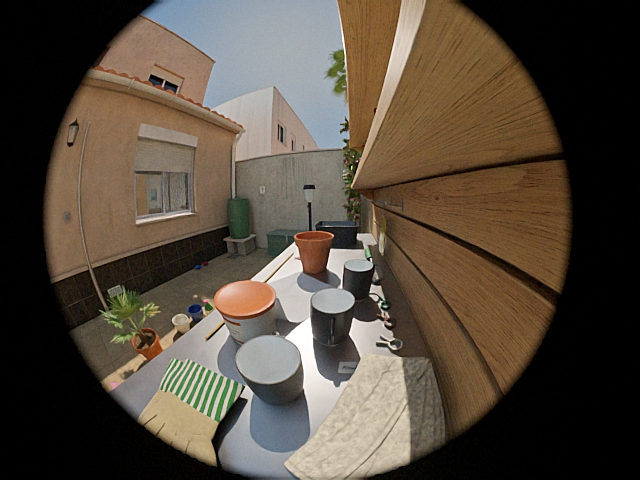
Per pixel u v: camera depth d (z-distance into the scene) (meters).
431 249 0.264
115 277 0.841
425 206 0.299
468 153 0.093
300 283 0.511
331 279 0.532
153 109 1.184
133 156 1.108
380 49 0.193
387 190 0.664
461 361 0.081
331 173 2.946
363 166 0.239
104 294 0.607
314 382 0.165
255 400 0.120
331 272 0.586
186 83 2.593
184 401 0.064
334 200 3.005
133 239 1.210
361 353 0.218
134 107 0.861
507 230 0.073
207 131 2.417
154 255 1.529
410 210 0.395
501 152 0.058
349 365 0.193
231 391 0.114
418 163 0.177
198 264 2.389
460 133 0.064
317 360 0.213
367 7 0.084
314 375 0.179
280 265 0.643
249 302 0.255
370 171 0.285
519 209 0.055
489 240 0.103
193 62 2.425
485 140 0.056
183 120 1.809
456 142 0.080
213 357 0.189
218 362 0.181
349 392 0.125
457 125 0.056
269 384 0.101
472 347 0.077
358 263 0.448
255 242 3.559
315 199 3.090
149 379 0.071
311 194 1.103
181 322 0.973
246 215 3.125
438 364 0.125
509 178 0.066
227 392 0.110
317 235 0.677
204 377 0.121
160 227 1.674
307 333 0.288
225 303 0.242
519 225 0.055
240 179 3.437
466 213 0.154
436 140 0.089
